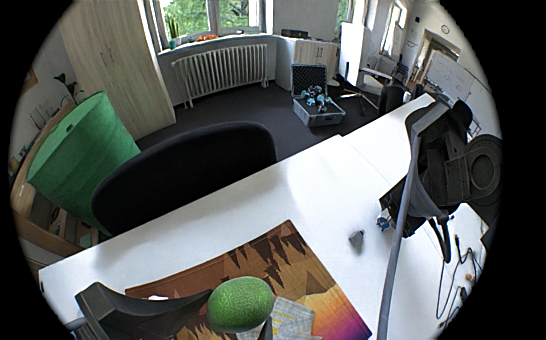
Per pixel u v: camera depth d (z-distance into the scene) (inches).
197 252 9.14
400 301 5.44
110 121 17.82
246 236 9.92
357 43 45.27
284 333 5.26
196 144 11.36
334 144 15.21
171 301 2.92
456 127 2.63
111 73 33.59
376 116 72.38
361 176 12.67
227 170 13.60
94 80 30.52
